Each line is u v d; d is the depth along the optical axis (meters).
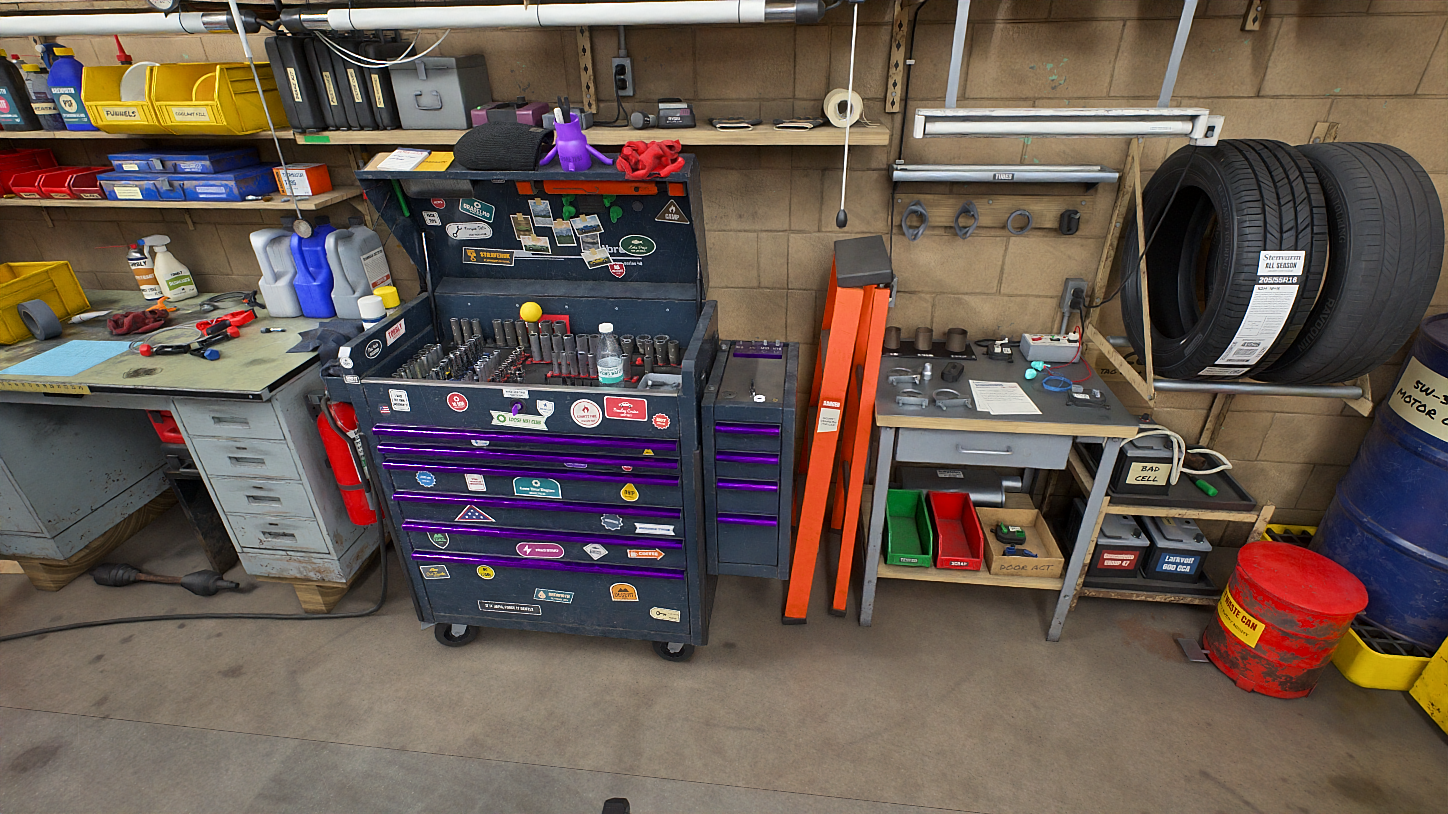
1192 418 2.416
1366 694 2.064
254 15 1.729
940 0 1.905
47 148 2.444
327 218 2.366
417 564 2.038
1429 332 1.974
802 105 2.078
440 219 1.960
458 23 1.667
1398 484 1.993
